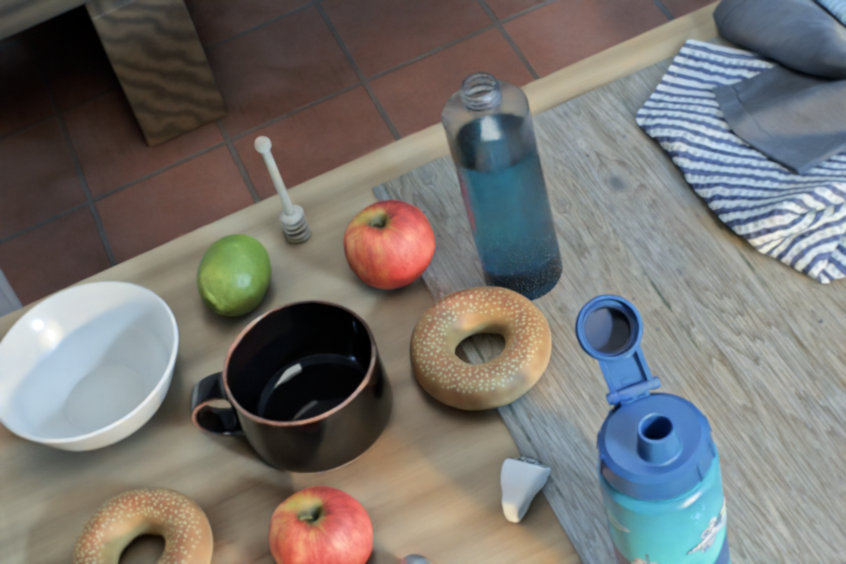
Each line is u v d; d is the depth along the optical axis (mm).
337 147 2564
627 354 955
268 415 1205
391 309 1258
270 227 1340
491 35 2662
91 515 1150
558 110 1358
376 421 1160
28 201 2629
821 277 1182
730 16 1351
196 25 2835
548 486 1123
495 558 1098
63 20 2923
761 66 1332
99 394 1253
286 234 1319
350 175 1361
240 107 2672
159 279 1328
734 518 1078
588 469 1126
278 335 1207
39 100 2790
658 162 1298
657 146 1309
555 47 2613
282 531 1074
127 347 1266
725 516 995
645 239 1249
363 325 1167
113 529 1140
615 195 1284
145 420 1198
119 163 2643
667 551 971
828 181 1197
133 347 1264
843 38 1277
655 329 1192
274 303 1286
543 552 1093
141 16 2473
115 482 1203
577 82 1379
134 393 1247
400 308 1256
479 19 2694
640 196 1278
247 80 2712
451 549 1109
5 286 2057
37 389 1249
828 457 1093
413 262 1236
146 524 1144
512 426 1162
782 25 1311
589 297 1223
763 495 1085
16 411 1218
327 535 1067
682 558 978
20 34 2923
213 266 1249
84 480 1210
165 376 1183
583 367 1183
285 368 1227
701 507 949
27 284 2507
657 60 1377
